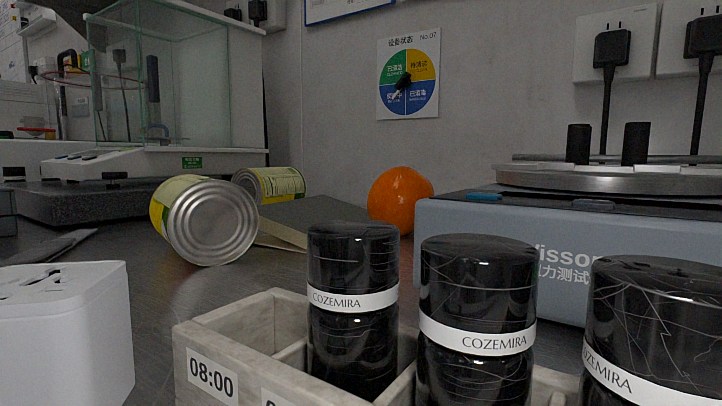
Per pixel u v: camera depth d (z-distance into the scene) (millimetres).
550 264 197
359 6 698
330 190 803
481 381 84
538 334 204
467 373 85
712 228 160
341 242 103
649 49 444
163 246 386
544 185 293
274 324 171
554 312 198
